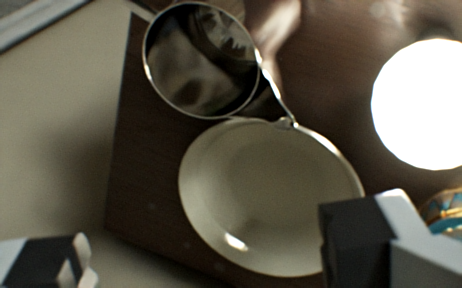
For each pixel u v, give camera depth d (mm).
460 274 68
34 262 86
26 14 828
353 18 340
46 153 601
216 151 409
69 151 613
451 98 232
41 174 573
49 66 743
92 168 600
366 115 371
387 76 255
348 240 81
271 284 481
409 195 392
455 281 69
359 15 337
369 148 383
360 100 367
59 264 85
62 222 528
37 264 85
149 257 520
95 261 500
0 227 503
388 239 79
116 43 839
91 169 598
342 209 89
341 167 378
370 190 400
